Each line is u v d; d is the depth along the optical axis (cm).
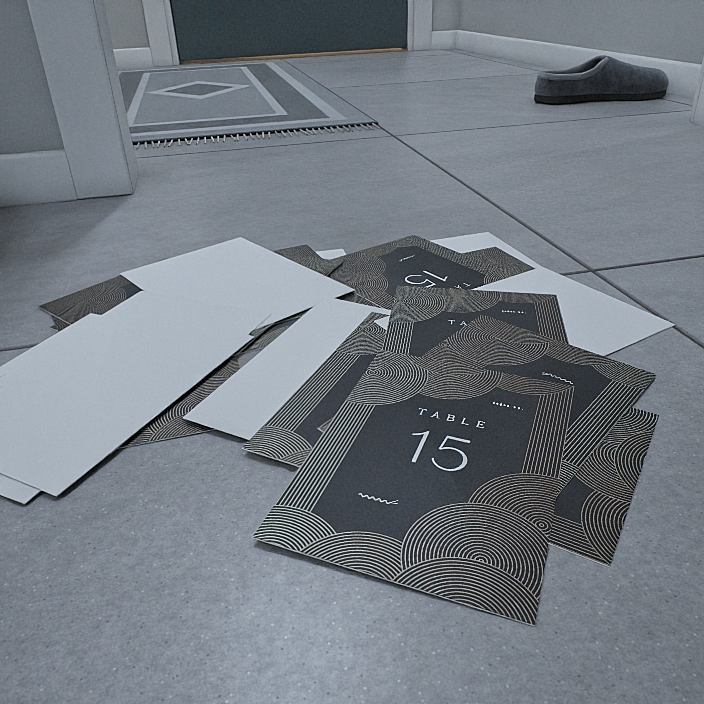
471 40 220.8
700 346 43.5
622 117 112.1
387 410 37.2
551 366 41.0
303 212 71.6
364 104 133.7
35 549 29.4
